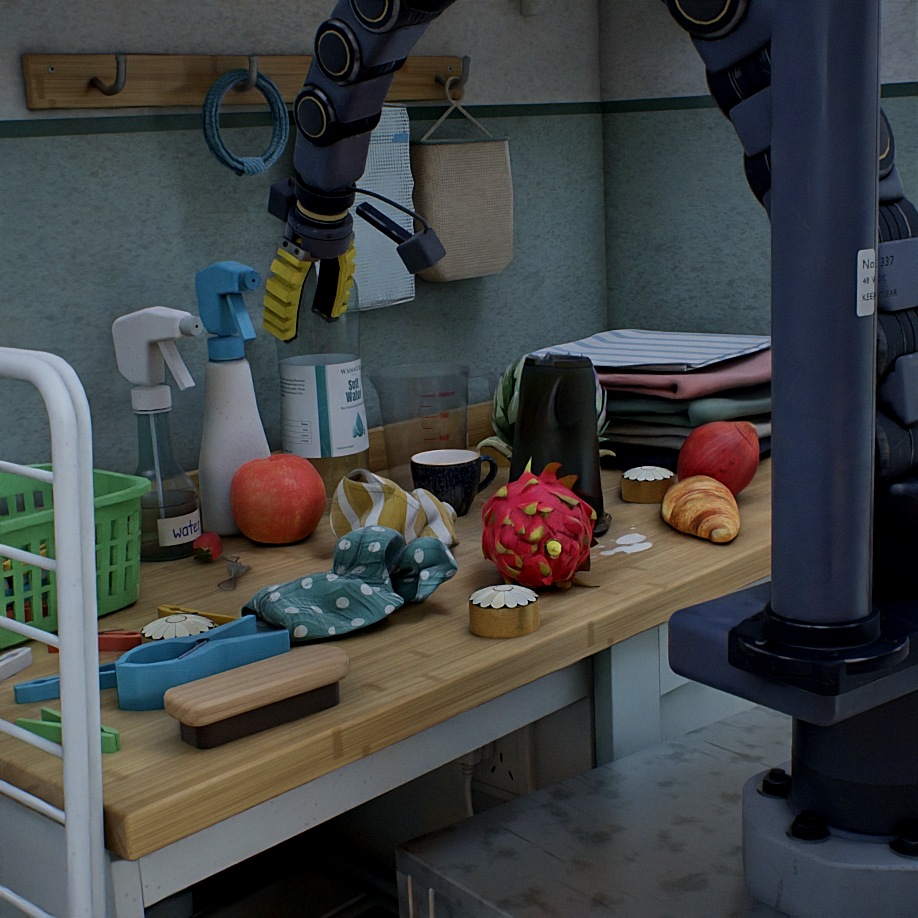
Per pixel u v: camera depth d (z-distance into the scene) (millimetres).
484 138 1554
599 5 1758
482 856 957
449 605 1107
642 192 1769
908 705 837
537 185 1717
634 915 877
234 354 1308
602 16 1759
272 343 1459
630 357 1554
